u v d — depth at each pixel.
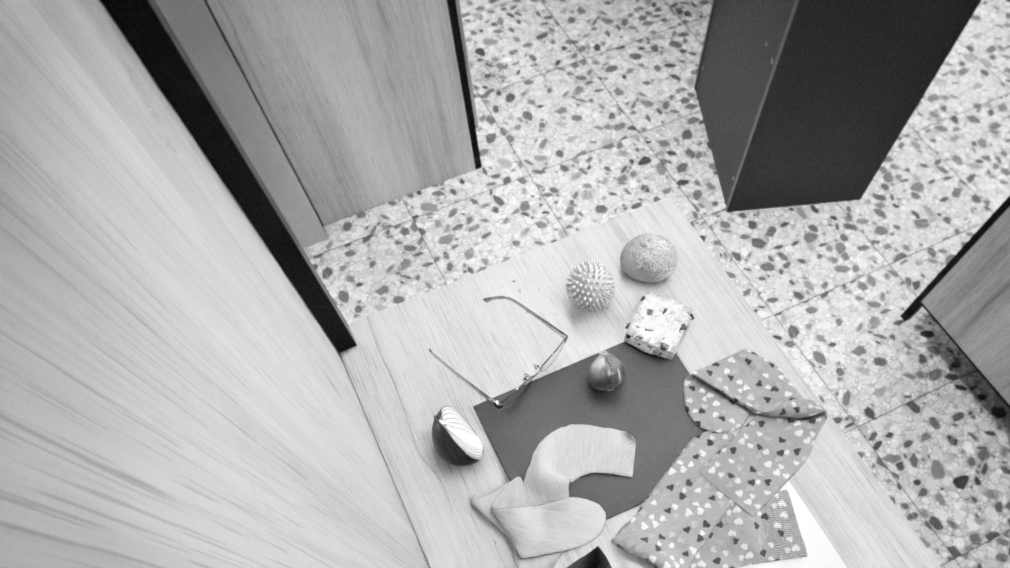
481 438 0.692
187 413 0.204
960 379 1.718
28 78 0.203
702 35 2.236
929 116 2.073
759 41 1.573
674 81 2.155
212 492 0.195
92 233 0.196
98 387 0.156
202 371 0.237
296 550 0.249
